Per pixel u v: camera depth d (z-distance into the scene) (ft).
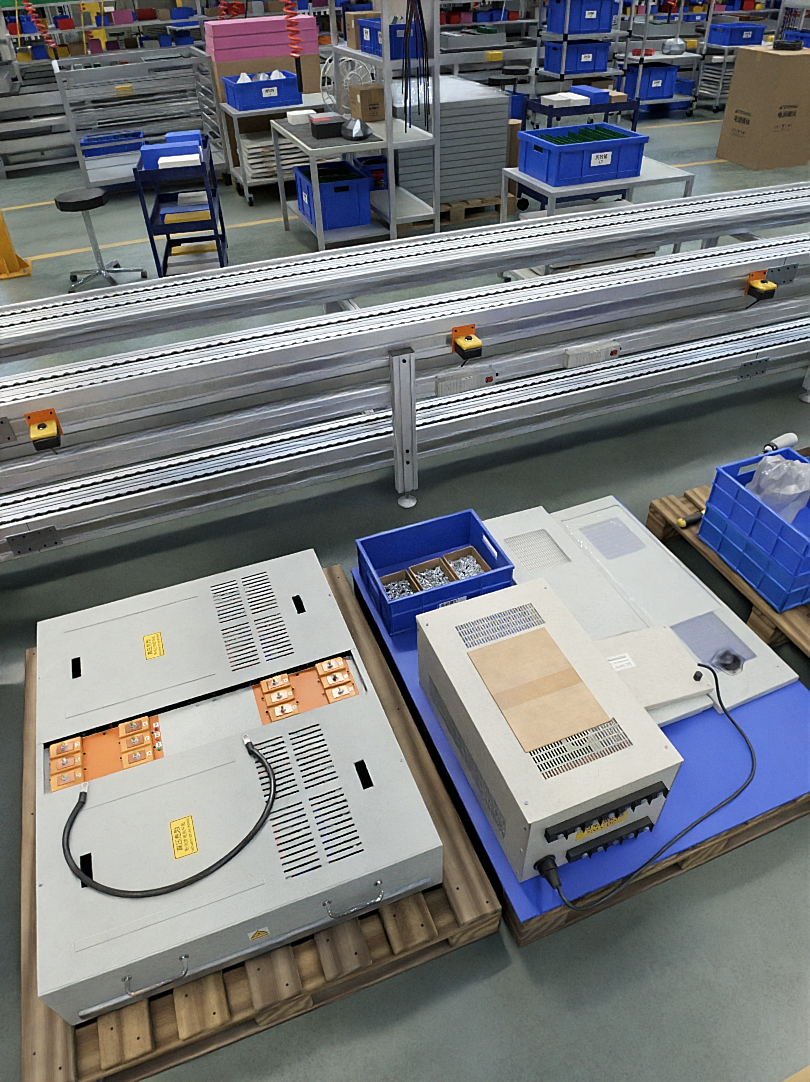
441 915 5.069
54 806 5.065
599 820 4.786
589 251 10.532
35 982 4.708
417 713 6.452
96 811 5.031
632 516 8.135
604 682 5.369
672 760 4.848
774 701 6.244
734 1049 4.682
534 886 5.102
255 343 7.766
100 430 9.443
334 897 4.697
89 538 8.045
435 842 4.803
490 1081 4.605
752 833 5.773
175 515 8.281
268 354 7.501
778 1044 4.690
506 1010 4.924
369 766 5.260
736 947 5.176
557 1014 4.894
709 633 6.869
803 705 6.200
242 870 4.689
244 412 7.909
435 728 6.151
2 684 7.251
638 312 8.943
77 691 5.850
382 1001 4.992
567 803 4.636
